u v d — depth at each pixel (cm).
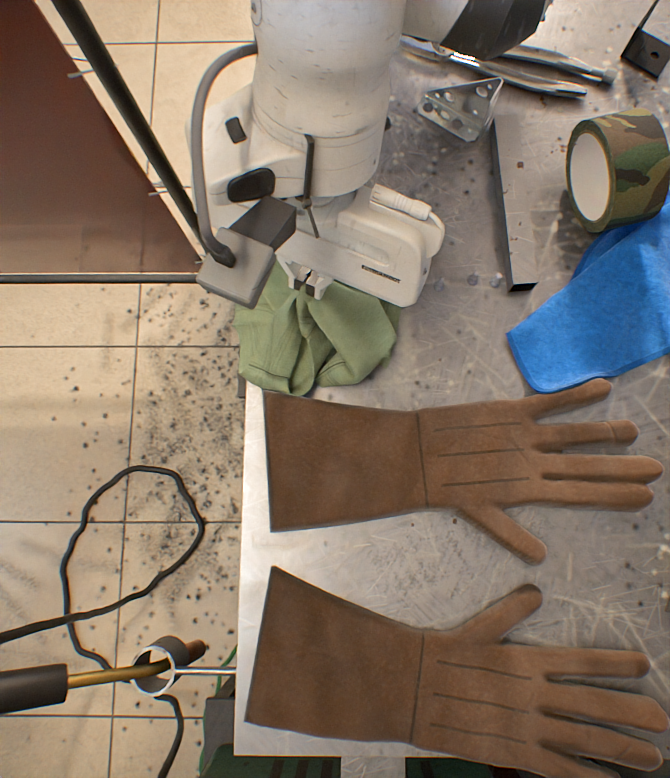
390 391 62.5
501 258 64.9
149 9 168.9
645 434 61.3
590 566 59.2
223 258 34.6
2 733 136.4
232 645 139.0
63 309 153.8
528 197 66.1
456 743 54.3
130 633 139.8
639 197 57.0
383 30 32.9
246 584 59.4
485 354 63.1
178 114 163.0
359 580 59.3
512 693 55.0
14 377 150.9
